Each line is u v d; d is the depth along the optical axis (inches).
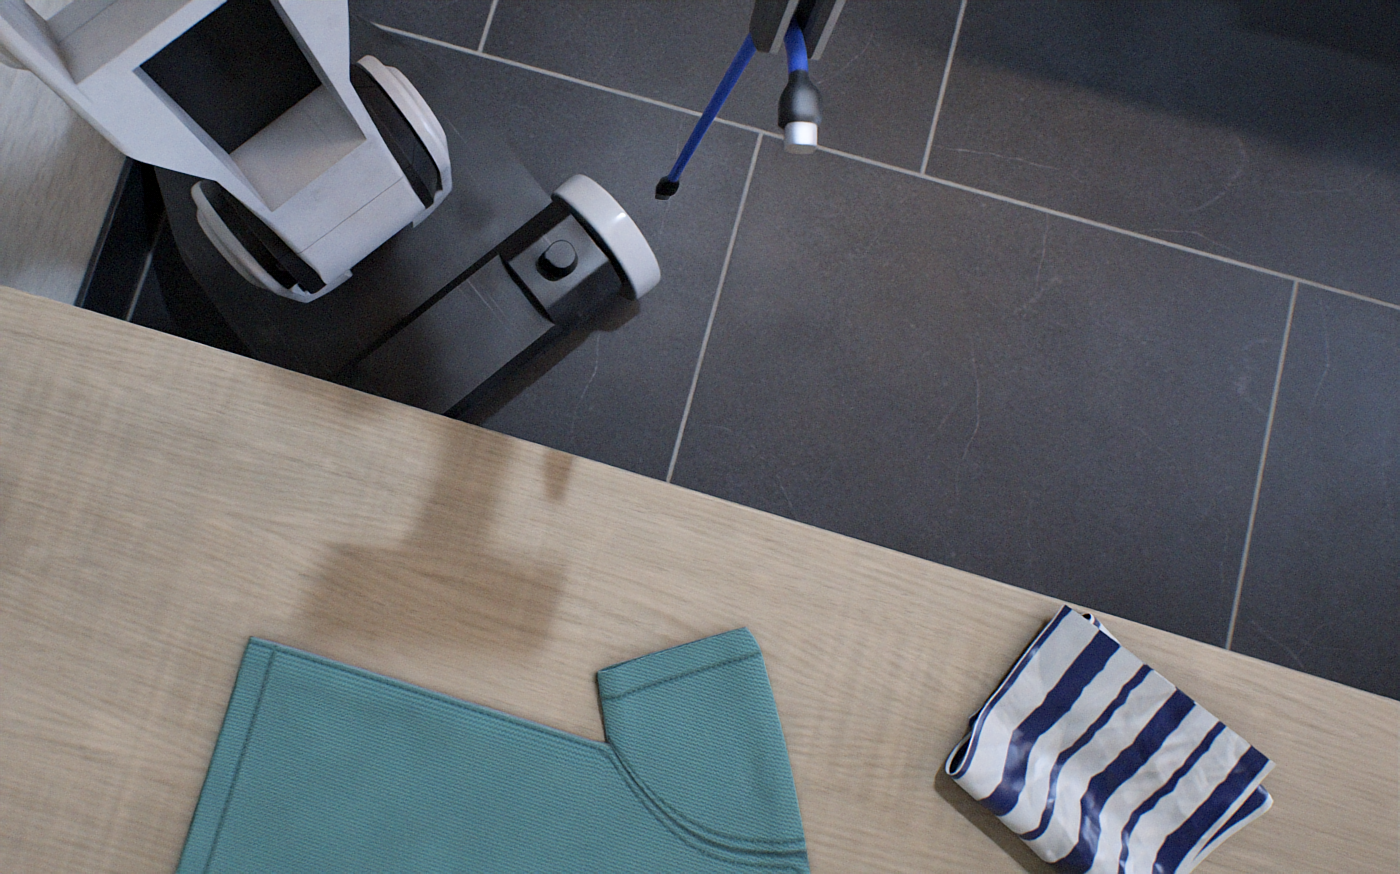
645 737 17.43
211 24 18.58
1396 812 17.24
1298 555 48.24
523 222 44.33
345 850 17.25
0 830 17.56
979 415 49.42
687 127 51.73
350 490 18.29
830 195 51.11
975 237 50.68
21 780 17.67
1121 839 16.88
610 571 18.01
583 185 44.32
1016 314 50.09
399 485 18.29
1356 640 47.65
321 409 18.51
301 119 22.67
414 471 18.32
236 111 21.44
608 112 51.92
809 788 17.44
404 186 24.98
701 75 52.12
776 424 49.52
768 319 50.26
